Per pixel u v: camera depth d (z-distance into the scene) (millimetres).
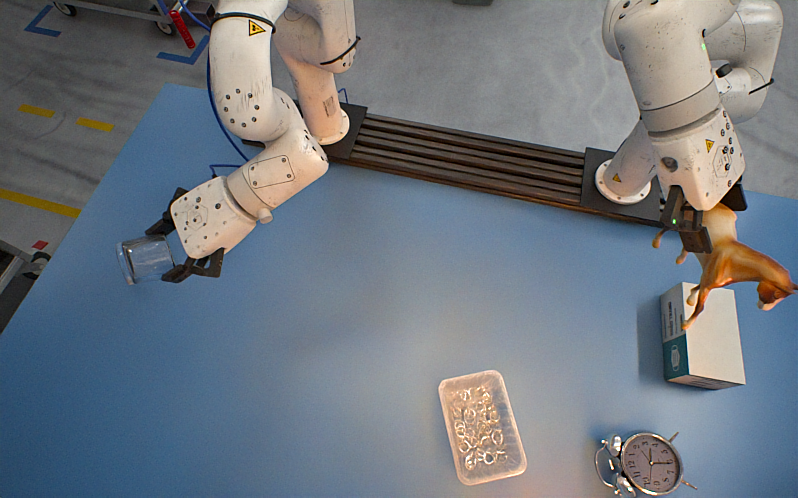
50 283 991
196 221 613
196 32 2522
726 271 516
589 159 1037
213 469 820
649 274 960
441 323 926
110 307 962
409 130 1097
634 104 2205
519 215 1031
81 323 948
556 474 800
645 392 856
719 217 545
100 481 816
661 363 879
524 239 1004
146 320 947
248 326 935
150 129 1174
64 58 2462
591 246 992
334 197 1067
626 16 446
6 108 2313
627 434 795
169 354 914
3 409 877
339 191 1074
